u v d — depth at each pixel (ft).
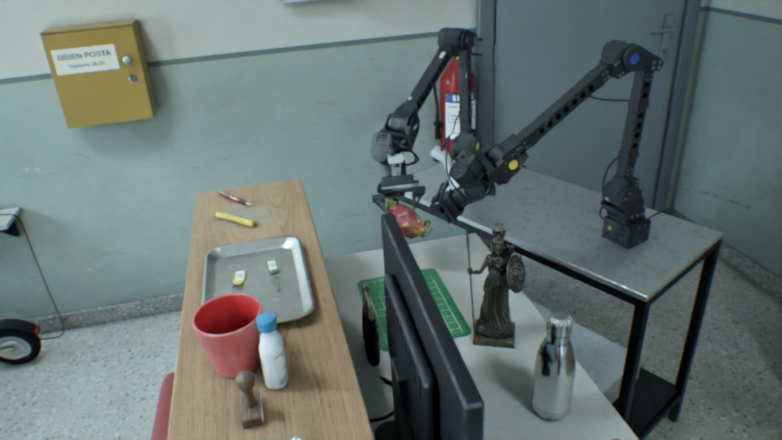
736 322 8.084
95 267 8.542
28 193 7.863
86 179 7.964
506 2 8.198
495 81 8.676
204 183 8.376
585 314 8.461
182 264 8.843
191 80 7.726
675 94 9.435
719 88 9.038
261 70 7.880
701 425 6.531
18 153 7.611
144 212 8.356
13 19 6.939
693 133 9.759
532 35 8.497
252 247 4.087
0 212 7.786
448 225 9.633
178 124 7.934
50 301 8.608
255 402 2.711
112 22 7.066
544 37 8.553
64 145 7.705
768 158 8.331
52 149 7.691
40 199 7.935
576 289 9.025
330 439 2.580
